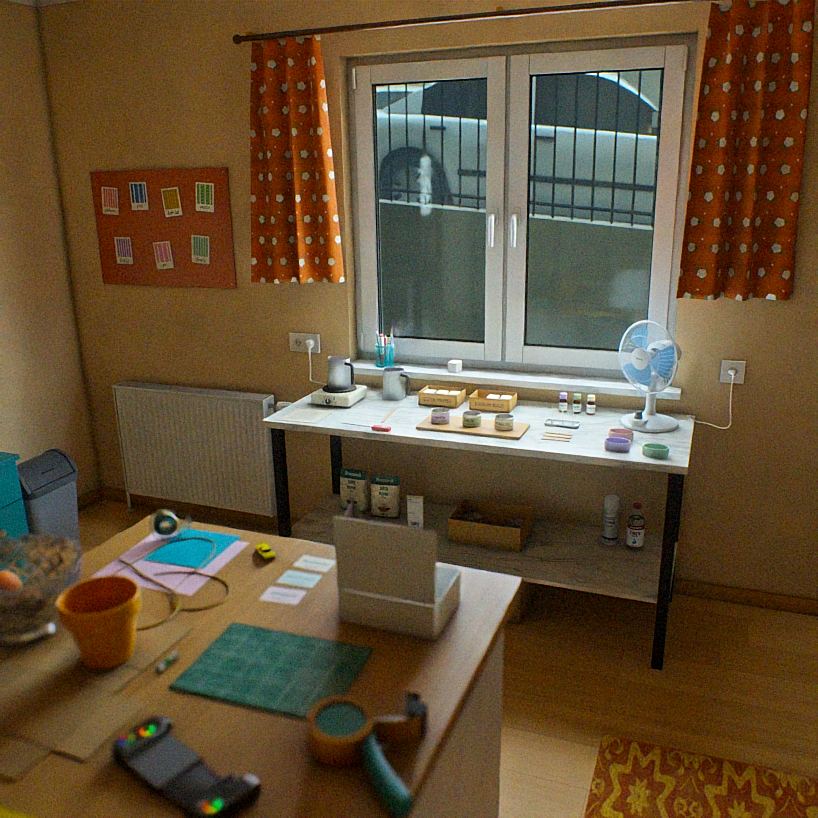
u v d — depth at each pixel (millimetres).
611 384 3138
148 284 3881
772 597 3163
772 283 2802
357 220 3468
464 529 3174
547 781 2306
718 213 2735
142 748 1185
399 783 1087
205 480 3952
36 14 3690
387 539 1457
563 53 2949
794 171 2643
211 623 1553
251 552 1845
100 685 1360
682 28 2728
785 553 3108
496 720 1736
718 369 3008
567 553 3094
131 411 4007
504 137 3118
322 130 3224
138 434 4031
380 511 3441
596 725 2538
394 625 1507
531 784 2296
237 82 3413
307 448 3817
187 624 1550
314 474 3845
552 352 3292
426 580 1451
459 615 1565
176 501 4213
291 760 1182
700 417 3084
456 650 1450
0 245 3640
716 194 2726
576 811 2193
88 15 3594
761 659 2855
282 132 3324
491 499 3526
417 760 1177
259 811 1086
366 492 3489
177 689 1348
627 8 2774
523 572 2955
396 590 1482
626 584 2851
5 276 3684
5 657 1448
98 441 4322
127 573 1754
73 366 4141
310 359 3636
